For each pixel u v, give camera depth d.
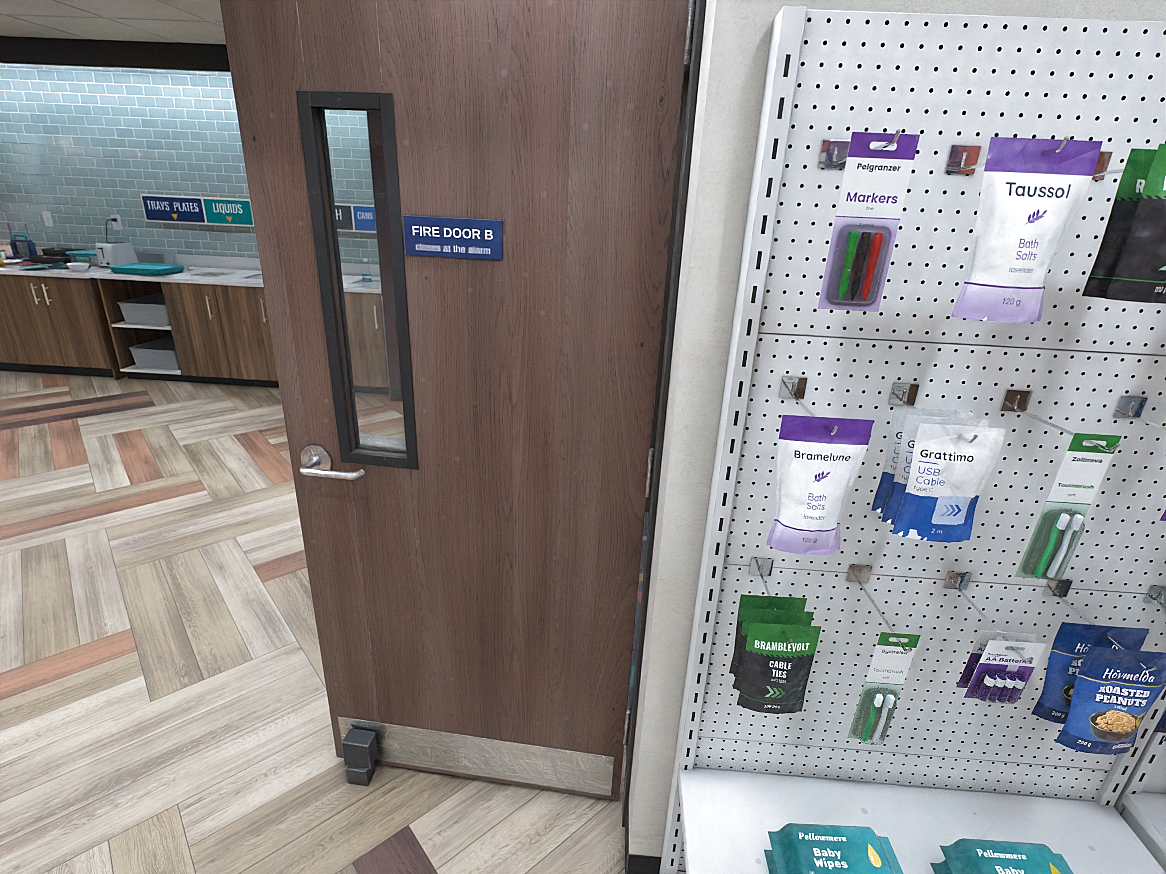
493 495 1.388
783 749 1.249
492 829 1.619
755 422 0.988
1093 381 0.930
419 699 1.656
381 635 1.589
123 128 4.824
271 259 1.252
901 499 0.867
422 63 1.080
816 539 0.839
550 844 1.589
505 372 1.274
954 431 0.792
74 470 3.437
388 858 1.538
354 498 1.442
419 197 1.166
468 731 1.676
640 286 1.172
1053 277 0.878
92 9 3.218
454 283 1.219
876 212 0.704
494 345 1.255
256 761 1.777
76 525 2.909
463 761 1.720
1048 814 1.213
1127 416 0.944
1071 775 1.227
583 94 1.064
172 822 1.599
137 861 1.505
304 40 1.092
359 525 1.469
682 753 1.256
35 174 4.998
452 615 1.533
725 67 0.852
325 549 1.510
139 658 2.133
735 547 1.078
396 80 1.096
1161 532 1.017
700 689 1.190
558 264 1.178
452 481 1.389
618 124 1.074
